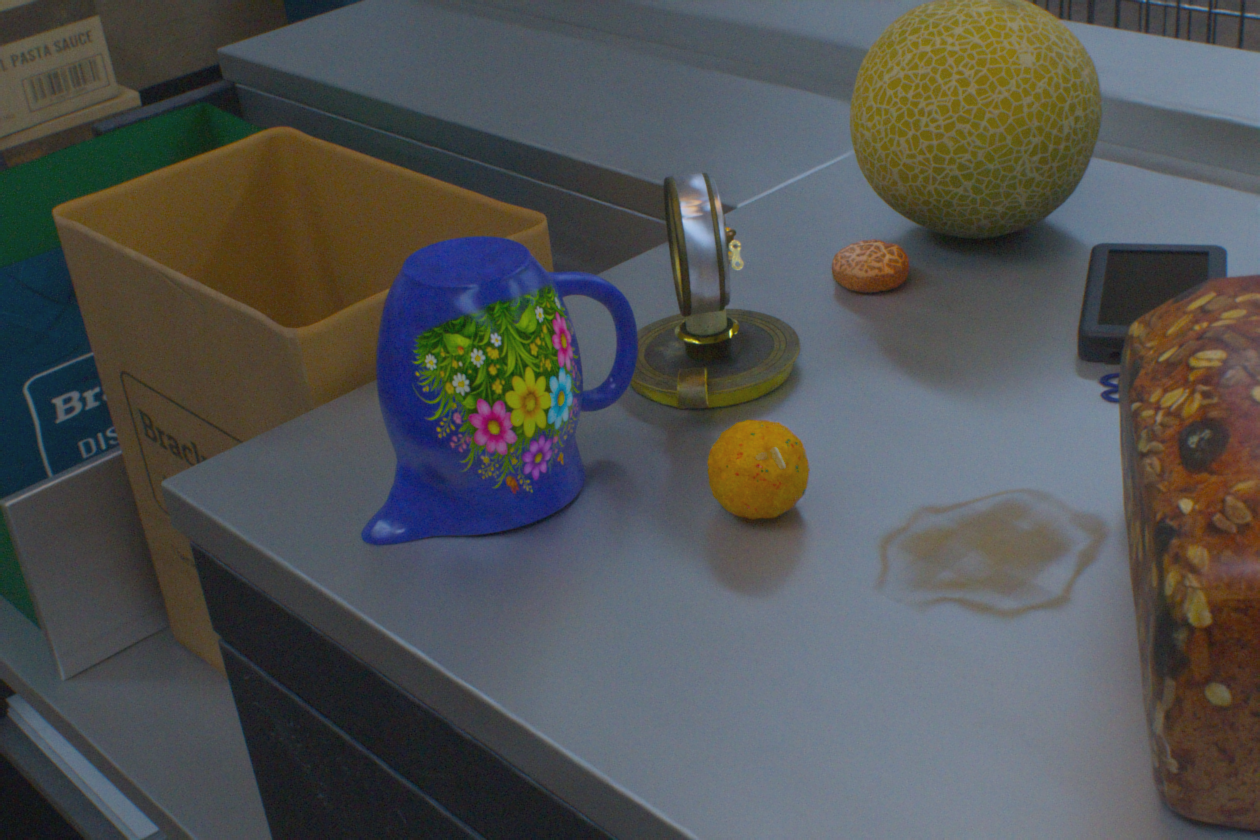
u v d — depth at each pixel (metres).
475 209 1.126
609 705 0.712
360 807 0.888
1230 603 0.563
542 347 0.805
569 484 0.850
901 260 1.012
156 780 1.209
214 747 1.233
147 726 1.263
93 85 3.547
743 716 0.696
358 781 0.875
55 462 1.341
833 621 0.745
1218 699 0.577
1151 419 0.657
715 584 0.779
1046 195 1.010
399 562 0.824
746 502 0.802
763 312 1.012
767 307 1.017
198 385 1.107
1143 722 0.666
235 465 0.925
